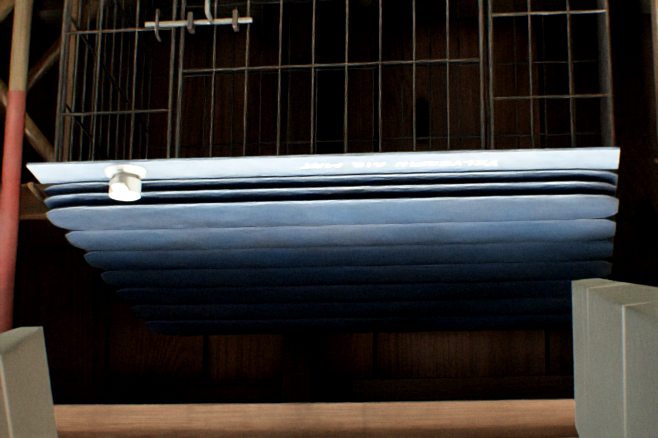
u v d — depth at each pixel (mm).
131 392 2510
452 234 1984
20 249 2638
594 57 2623
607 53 1976
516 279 2164
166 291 2240
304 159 1852
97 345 2583
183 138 2657
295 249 2057
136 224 1960
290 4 2503
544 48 2438
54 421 118
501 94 2623
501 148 2600
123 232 1998
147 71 2694
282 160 1856
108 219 1943
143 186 1925
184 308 2320
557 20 2645
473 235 1987
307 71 2472
